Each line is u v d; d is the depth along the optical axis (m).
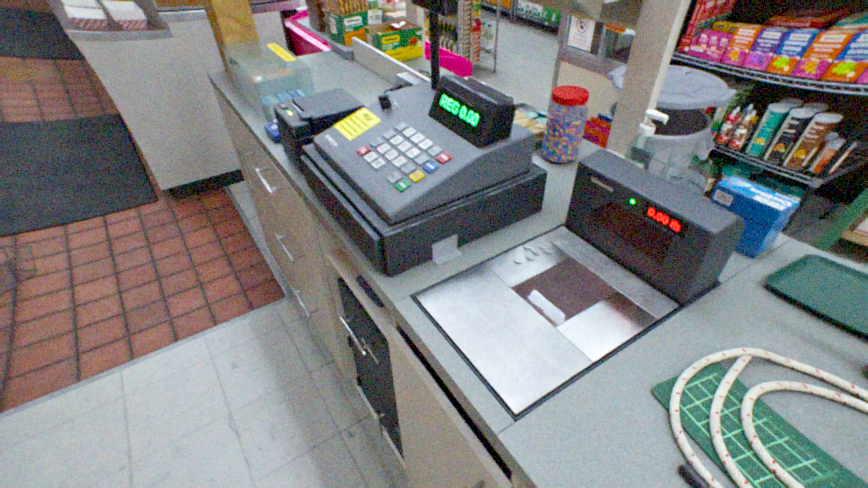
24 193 2.836
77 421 1.724
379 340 1.150
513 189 0.939
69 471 1.599
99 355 1.937
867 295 0.830
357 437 1.640
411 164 0.886
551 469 0.598
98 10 2.362
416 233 0.847
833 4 2.510
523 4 5.559
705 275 0.795
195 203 2.786
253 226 2.605
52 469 1.611
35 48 4.675
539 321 0.787
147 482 1.546
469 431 0.766
